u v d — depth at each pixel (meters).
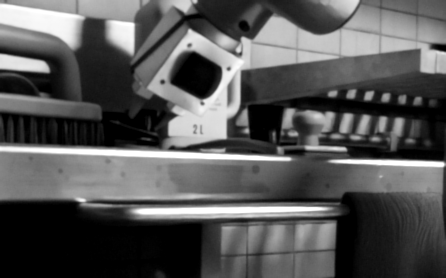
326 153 1.083
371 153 1.674
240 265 1.478
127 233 1.330
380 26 1.672
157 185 0.657
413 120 1.748
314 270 1.591
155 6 1.162
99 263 1.301
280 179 0.738
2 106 0.678
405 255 0.755
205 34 0.991
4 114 0.687
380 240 0.730
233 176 0.704
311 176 0.761
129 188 0.642
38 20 1.196
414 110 1.749
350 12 0.935
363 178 0.804
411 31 1.731
